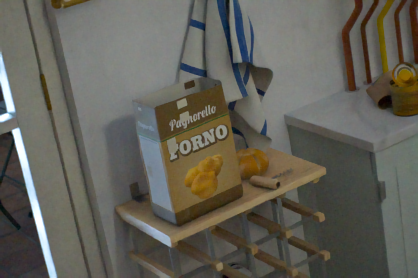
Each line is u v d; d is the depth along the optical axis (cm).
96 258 270.8
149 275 275.6
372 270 278.9
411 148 268.1
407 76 269.9
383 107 279.8
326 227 290.9
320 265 300.2
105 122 258.8
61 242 265.3
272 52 282.5
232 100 264.1
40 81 252.9
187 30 266.3
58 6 244.7
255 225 291.7
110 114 259.1
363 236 277.3
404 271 276.3
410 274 277.3
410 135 265.5
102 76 255.7
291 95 289.2
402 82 269.1
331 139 274.9
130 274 272.2
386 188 266.1
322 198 287.8
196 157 245.6
